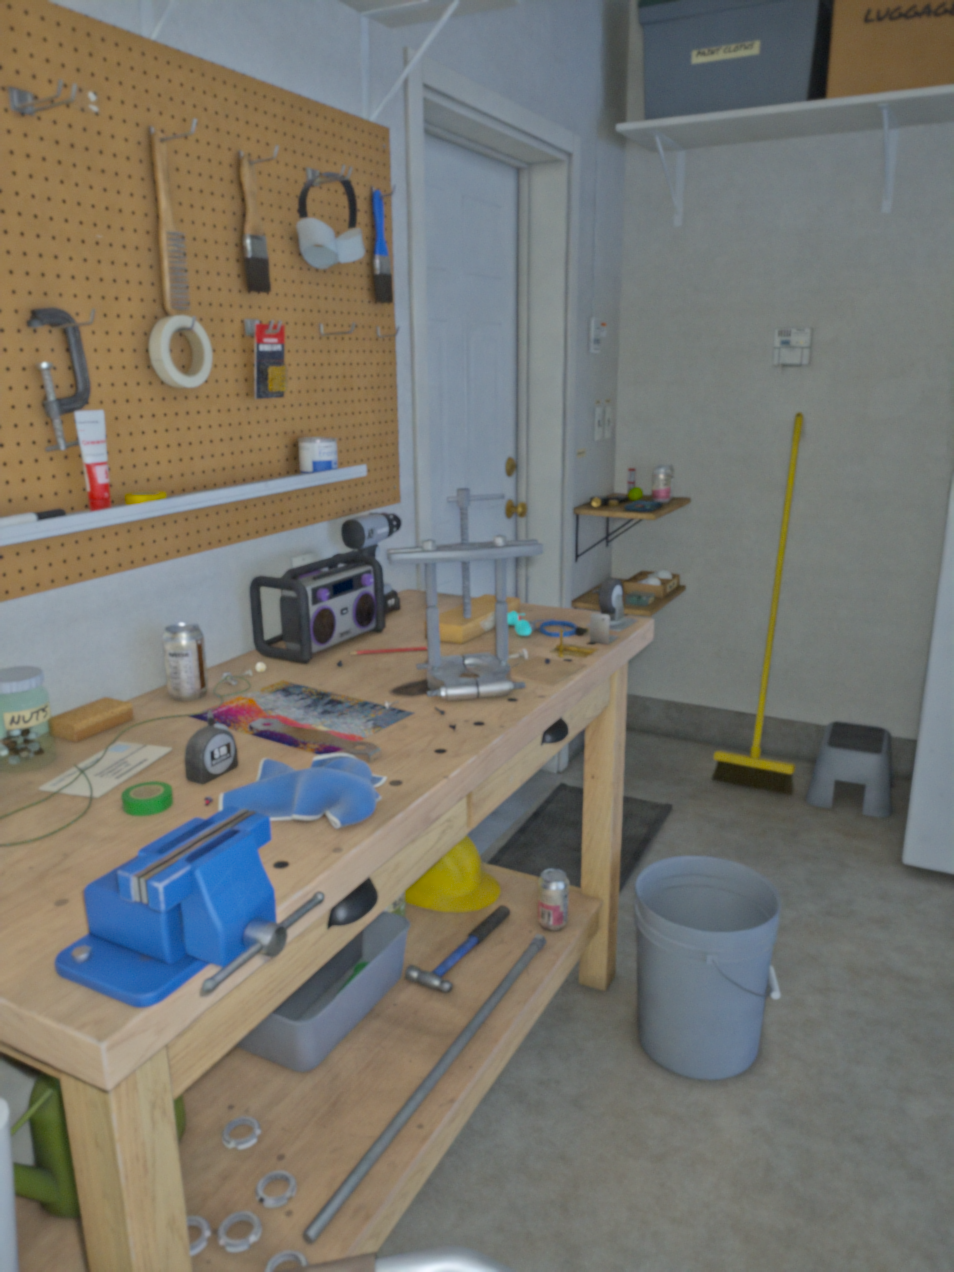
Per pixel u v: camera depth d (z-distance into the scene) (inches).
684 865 84.34
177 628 62.00
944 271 116.04
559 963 77.81
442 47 86.80
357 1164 57.07
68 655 58.44
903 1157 70.27
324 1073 65.41
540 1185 68.03
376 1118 61.52
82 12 53.86
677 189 127.66
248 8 65.06
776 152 121.24
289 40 68.99
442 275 103.18
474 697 62.17
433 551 61.32
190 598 67.08
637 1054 80.75
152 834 44.98
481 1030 69.52
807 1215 65.57
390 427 85.08
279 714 59.95
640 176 129.58
